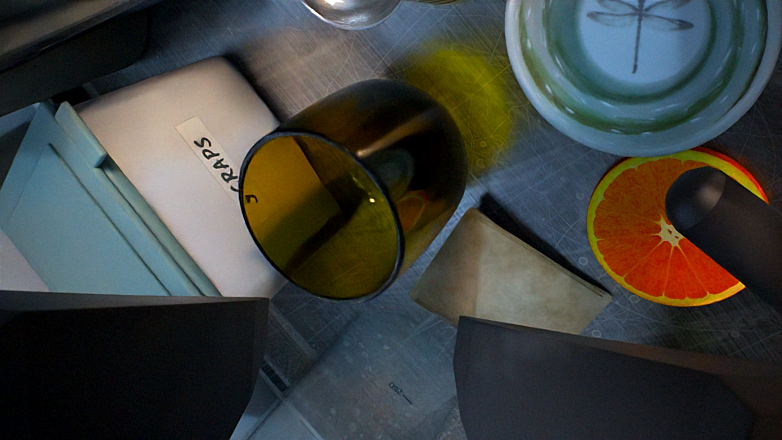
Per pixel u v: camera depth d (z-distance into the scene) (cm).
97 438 5.8
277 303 42.0
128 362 6.3
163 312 7.0
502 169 29.4
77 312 5.3
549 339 7.7
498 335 9.4
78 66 32.6
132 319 6.3
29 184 27.8
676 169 24.8
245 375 10.3
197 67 31.9
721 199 17.2
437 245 33.3
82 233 27.3
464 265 31.1
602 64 24.1
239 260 28.1
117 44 34.2
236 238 28.6
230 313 9.2
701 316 27.9
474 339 10.4
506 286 30.4
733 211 17.2
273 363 40.5
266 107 33.9
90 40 32.3
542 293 30.1
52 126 25.0
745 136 23.6
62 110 24.3
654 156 23.4
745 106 20.9
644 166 25.4
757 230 17.2
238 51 33.7
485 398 9.7
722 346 28.1
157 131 28.3
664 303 27.8
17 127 38.4
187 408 8.0
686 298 27.2
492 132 28.8
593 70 24.4
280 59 32.6
